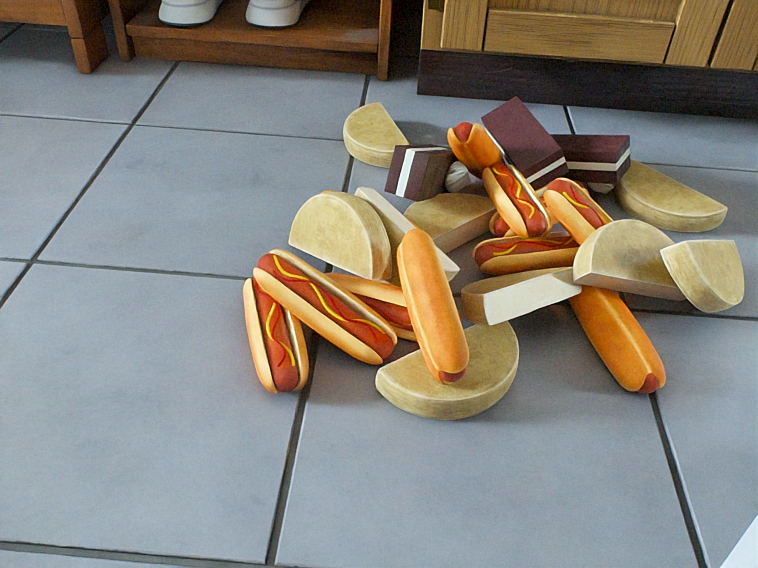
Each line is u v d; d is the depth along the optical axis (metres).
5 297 0.684
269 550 0.496
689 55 0.912
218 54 1.117
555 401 0.611
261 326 0.634
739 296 0.697
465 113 1.033
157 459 0.546
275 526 0.510
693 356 0.663
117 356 0.628
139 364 0.622
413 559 0.493
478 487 0.541
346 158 0.916
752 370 0.652
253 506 0.519
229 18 1.119
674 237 0.813
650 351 0.626
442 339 0.566
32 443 0.552
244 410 0.588
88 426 0.567
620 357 0.624
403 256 0.623
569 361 0.650
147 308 0.678
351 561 0.489
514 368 0.604
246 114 0.998
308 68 1.122
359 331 0.622
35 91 1.022
